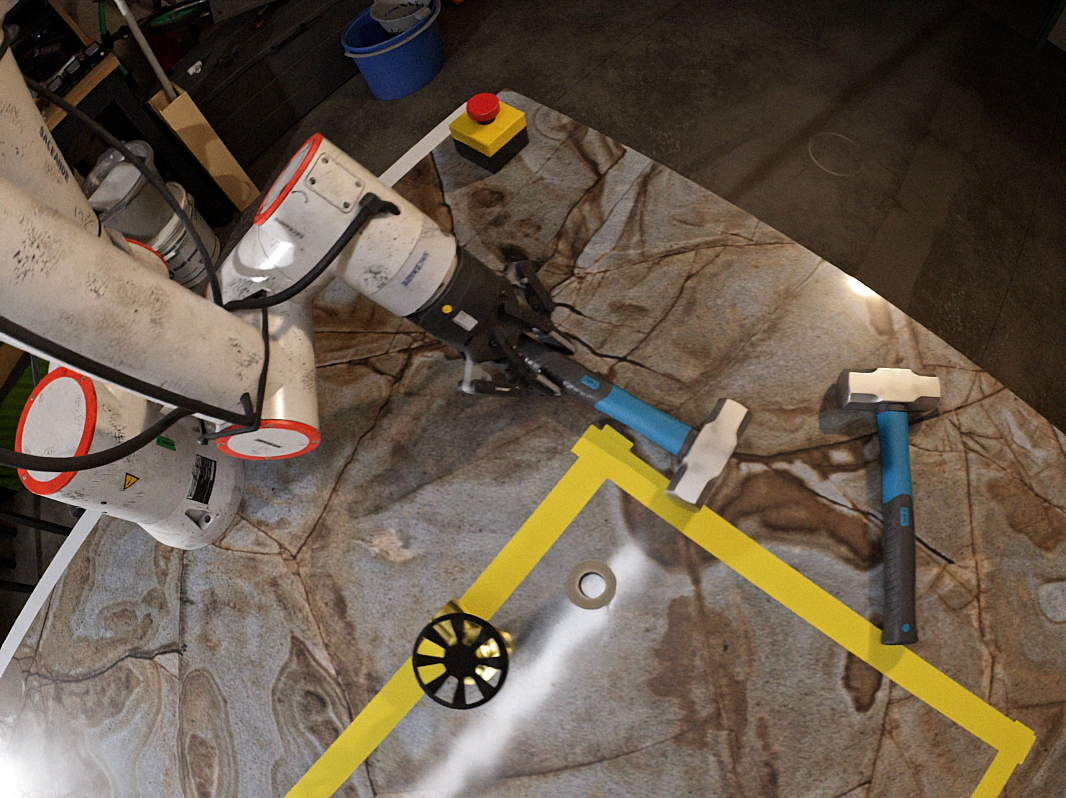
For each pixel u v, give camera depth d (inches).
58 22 48.97
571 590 18.12
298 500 21.73
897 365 22.19
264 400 14.43
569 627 19.39
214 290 15.35
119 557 21.05
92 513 22.03
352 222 14.46
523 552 20.51
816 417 21.65
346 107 74.76
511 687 18.67
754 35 75.50
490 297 18.23
